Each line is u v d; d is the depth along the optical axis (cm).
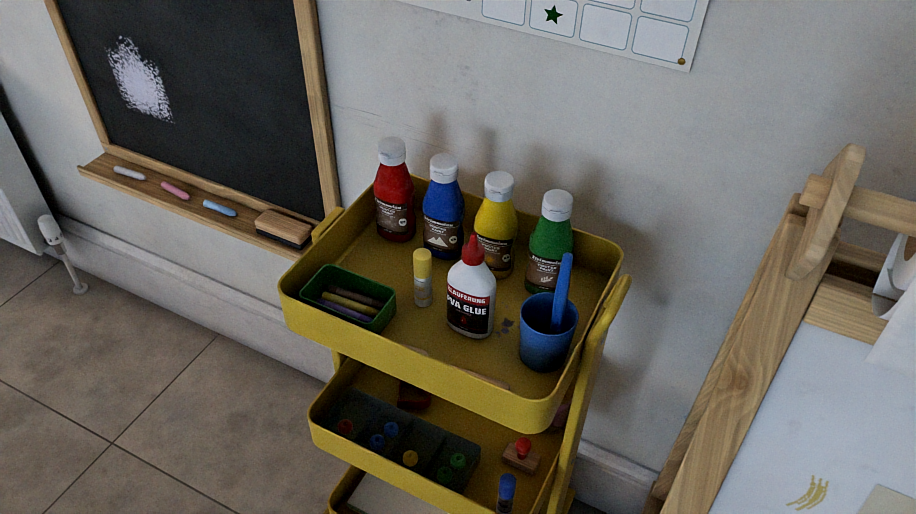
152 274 188.4
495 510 112.4
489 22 96.0
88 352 186.8
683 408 126.9
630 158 99.4
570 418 101.6
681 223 102.3
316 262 103.0
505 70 100.0
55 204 194.4
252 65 121.6
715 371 79.1
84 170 154.9
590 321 91.3
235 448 167.1
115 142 157.7
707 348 115.1
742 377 61.9
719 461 67.1
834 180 47.0
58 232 187.0
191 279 180.9
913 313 45.8
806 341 58.4
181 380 180.8
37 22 145.1
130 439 168.5
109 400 176.2
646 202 102.8
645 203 103.0
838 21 76.4
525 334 90.3
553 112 100.6
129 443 167.7
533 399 82.7
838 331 56.2
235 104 130.2
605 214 107.7
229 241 163.8
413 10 100.8
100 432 169.7
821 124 84.1
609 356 127.5
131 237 185.5
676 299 111.7
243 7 114.1
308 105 121.4
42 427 170.5
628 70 91.3
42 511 155.5
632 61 90.3
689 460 68.6
